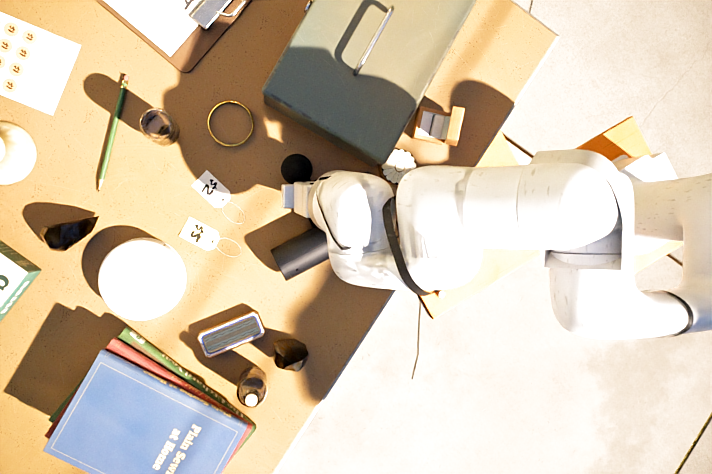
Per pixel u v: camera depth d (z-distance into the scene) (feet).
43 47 2.678
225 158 2.797
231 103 2.794
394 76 2.620
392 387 5.422
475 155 2.956
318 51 2.574
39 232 2.696
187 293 2.788
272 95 2.555
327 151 2.859
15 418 2.702
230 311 2.817
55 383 2.721
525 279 5.565
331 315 2.880
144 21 2.721
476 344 5.517
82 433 2.477
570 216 1.715
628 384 5.728
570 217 1.715
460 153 2.946
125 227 2.745
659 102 5.699
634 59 5.655
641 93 5.672
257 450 2.849
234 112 2.797
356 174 2.188
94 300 2.734
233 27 2.787
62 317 2.718
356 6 2.591
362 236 2.126
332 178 2.253
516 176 1.823
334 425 5.360
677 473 5.827
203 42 2.761
